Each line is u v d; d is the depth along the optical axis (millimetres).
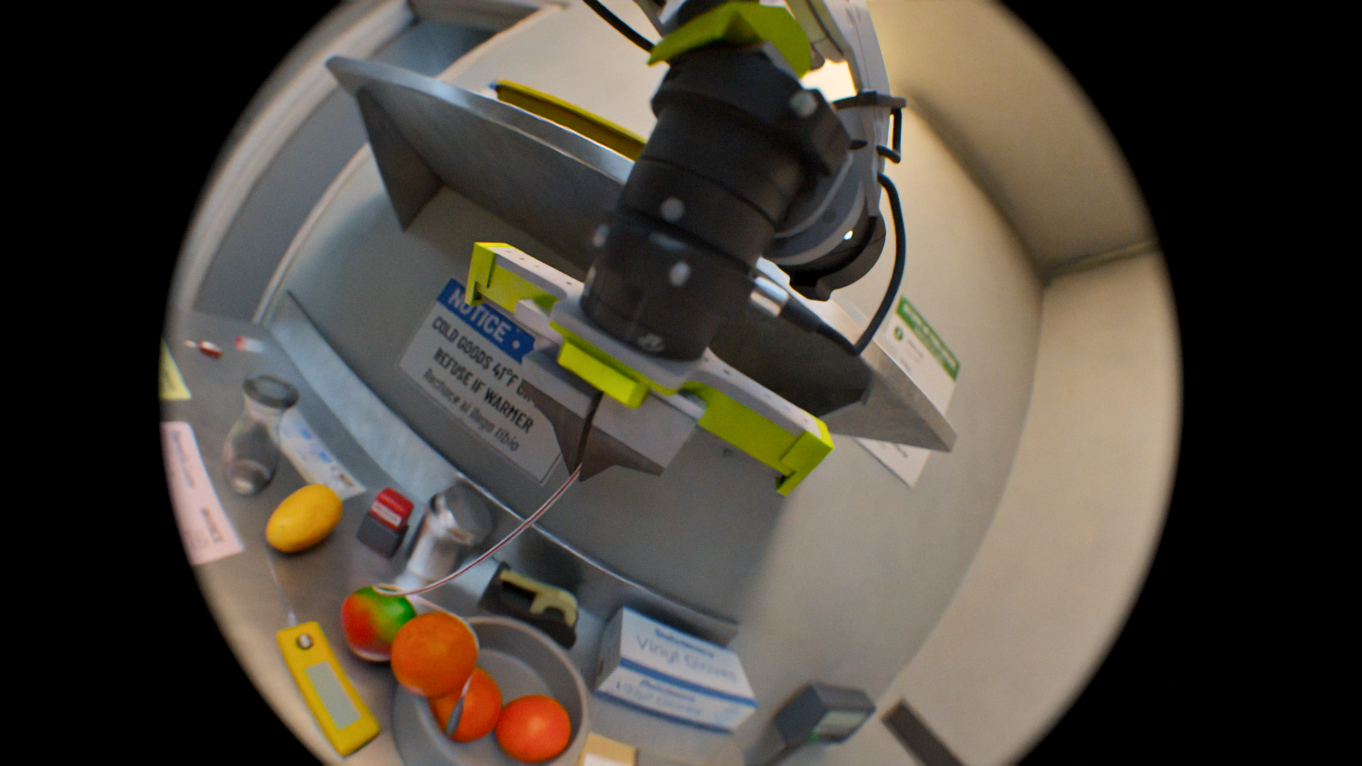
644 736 237
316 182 647
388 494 265
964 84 443
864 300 530
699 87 55
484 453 430
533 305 113
